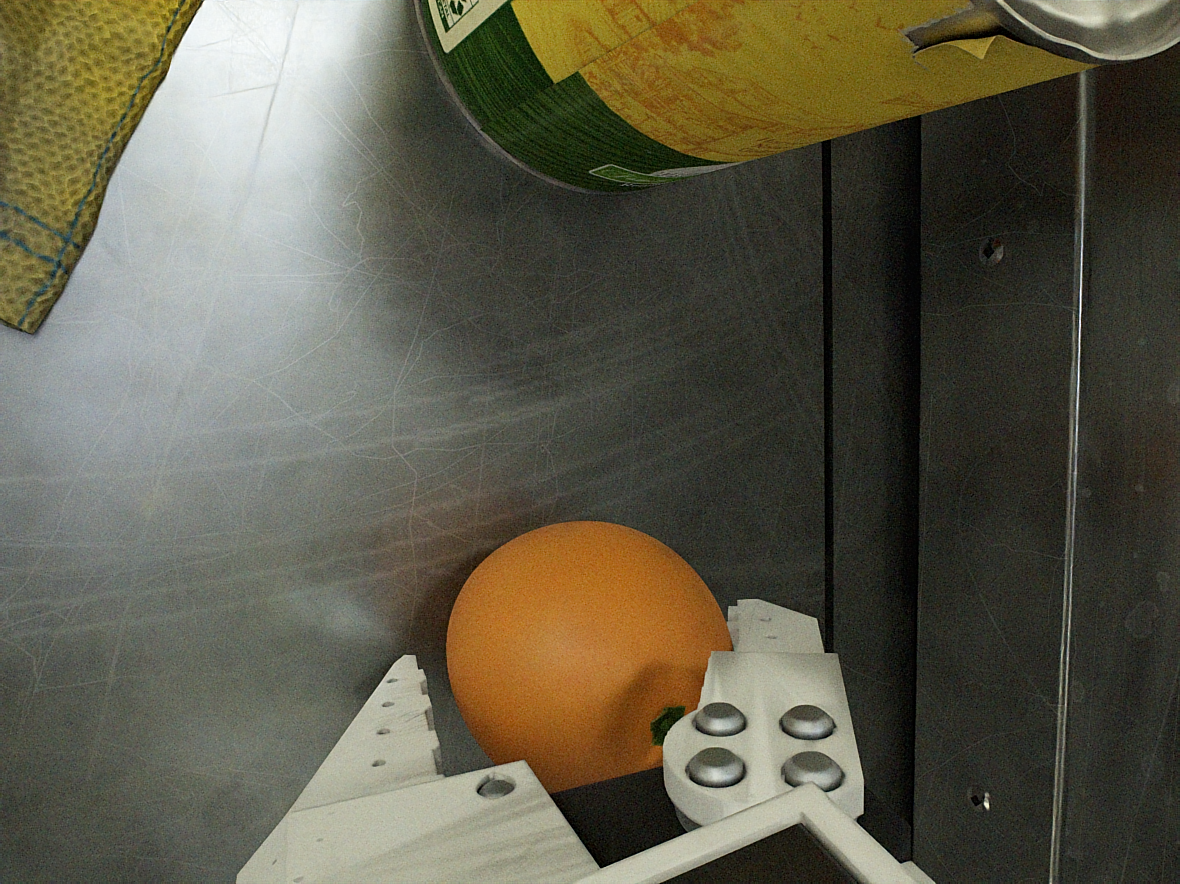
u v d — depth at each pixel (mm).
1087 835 188
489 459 166
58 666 133
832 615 216
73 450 132
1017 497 193
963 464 205
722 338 191
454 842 84
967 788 213
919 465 218
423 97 153
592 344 175
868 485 218
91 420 132
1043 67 89
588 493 178
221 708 146
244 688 148
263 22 139
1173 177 160
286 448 147
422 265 156
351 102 147
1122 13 90
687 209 183
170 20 130
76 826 136
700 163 141
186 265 137
